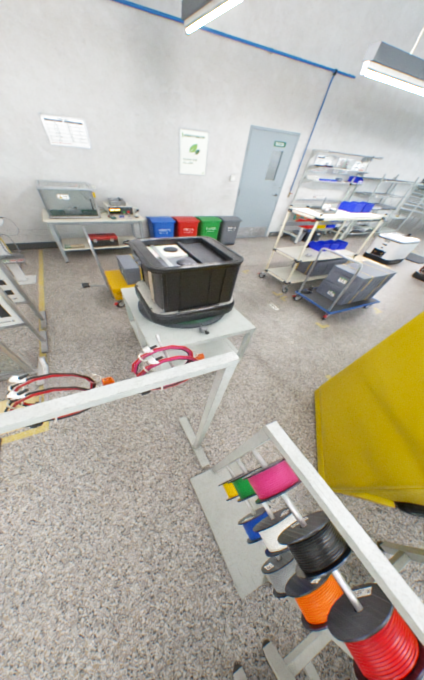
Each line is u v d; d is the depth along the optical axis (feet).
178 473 4.382
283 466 2.004
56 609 3.015
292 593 1.962
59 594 3.114
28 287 8.920
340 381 5.070
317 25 9.255
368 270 8.503
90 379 1.615
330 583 1.965
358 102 12.202
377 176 16.789
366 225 19.691
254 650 2.907
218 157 11.680
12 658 2.710
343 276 8.473
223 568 3.448
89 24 7.228
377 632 1.326
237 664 2.814
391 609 1.385
